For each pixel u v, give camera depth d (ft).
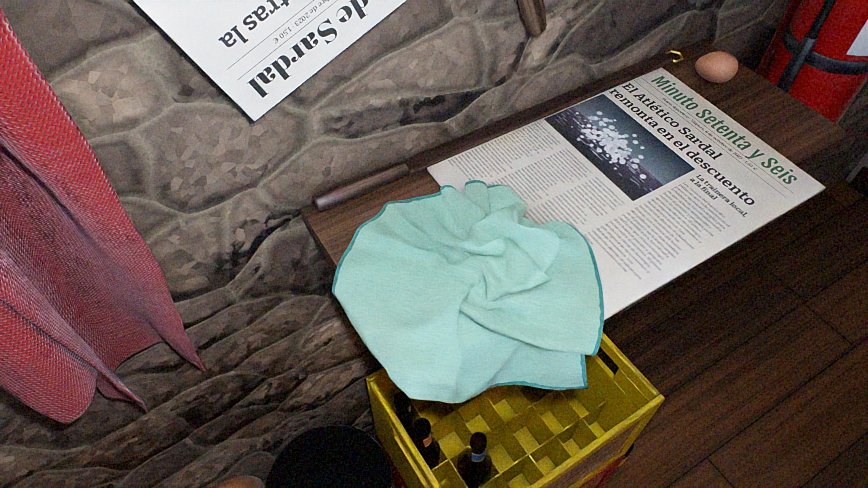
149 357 2.469
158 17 1.395
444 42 2.160
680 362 5.268
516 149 2.509
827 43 3.057
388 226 2.271
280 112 1.986
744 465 4.712
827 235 6.175
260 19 1.532
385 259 2.177
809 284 5.792
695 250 2.195
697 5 2.849
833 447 4.804
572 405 4.077
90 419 2.537
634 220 2.279
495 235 2.126
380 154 2.380
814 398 5.063
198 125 1.855
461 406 3.728
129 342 2.326
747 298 5.689
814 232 6.199
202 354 2.643
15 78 1.143
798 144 2.575
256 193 2.171
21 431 2.362
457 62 2.262
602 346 3.516
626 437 3.512
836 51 3.057
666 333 5.449
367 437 3.281
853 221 6.294
